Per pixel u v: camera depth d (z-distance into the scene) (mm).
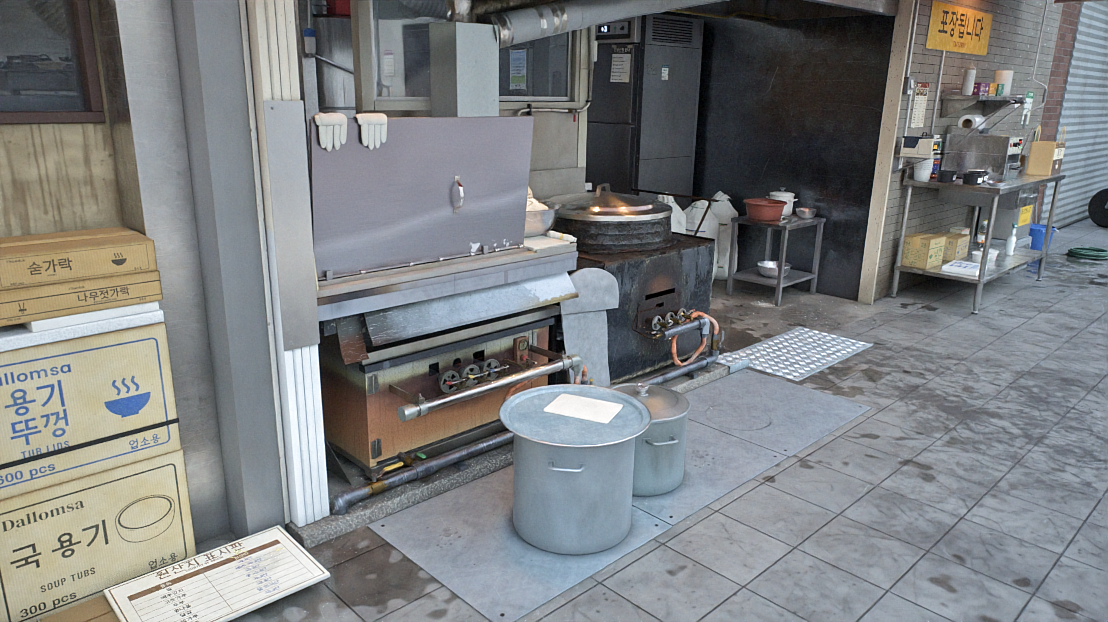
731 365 3969
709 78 5993
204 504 2419
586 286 3320
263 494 2388
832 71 5282
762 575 2322
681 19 5662
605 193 3936
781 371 4026
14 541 1964
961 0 5421
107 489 2095
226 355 2236
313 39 5172
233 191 2126
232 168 2111
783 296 5543
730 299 5436
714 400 3627
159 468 2182
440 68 3562
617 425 2407
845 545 2485
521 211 2911
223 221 2125
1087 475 2978
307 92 5304
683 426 2758
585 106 4365
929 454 3129
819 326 4838
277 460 2397
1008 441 3261
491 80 3625
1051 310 5304
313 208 2313
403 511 2627
